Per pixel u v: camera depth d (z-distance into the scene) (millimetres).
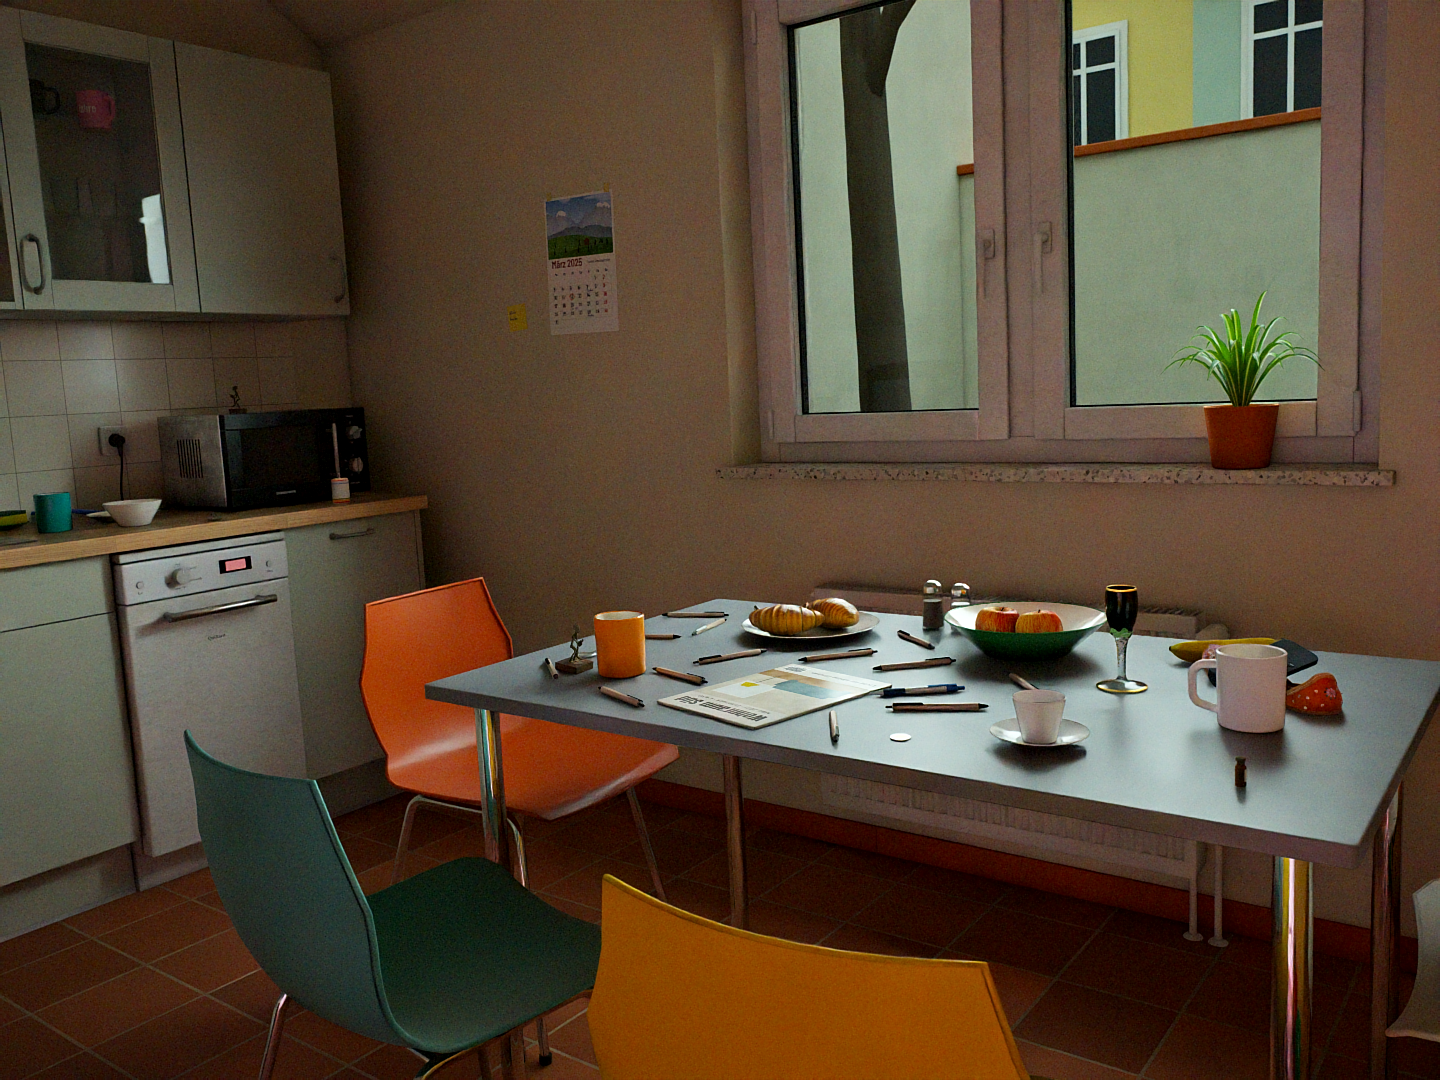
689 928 899
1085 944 2481
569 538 3527
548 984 1486
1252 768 1339
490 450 3683
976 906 2681
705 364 3142
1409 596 2228
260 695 3144
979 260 2704
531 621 3672
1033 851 2757
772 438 3170
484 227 3572
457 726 2505
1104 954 2435
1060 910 2641
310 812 1263
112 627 2859
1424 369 2166
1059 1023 2188
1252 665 1447
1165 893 2572
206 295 3281
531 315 3502
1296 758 1365
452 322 3711
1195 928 2482
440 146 3640
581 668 1945
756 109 3098
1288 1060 1227
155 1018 2366
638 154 3185
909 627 2169
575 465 3474
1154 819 1227
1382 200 2283
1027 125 2676
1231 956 2401
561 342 3443
